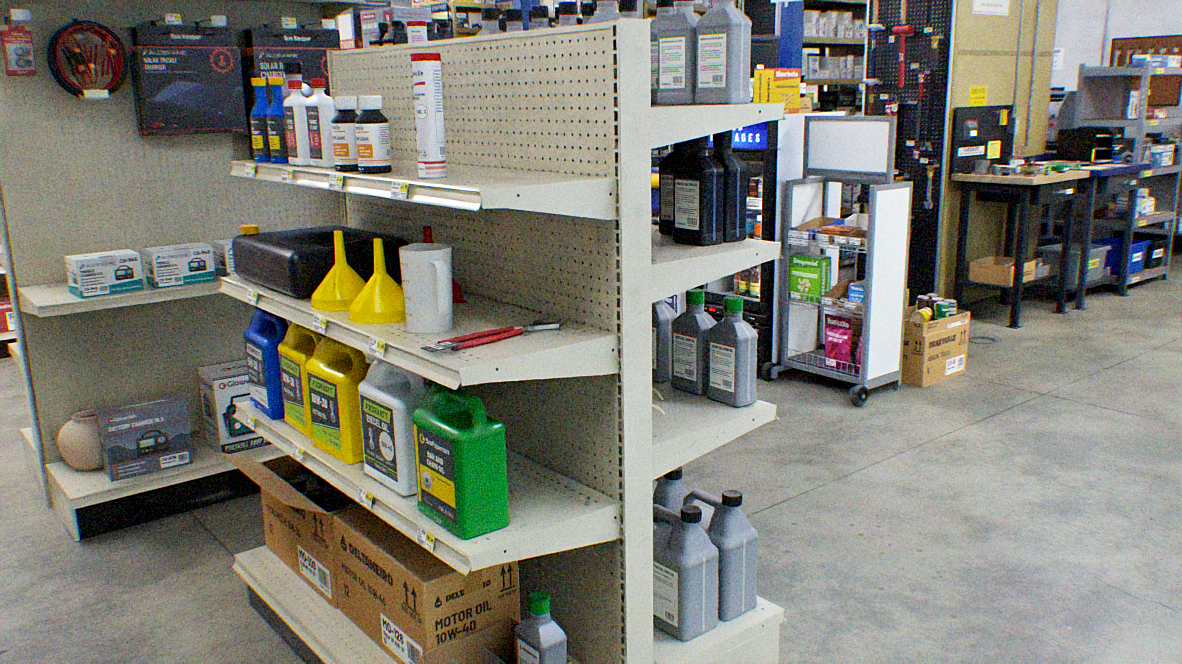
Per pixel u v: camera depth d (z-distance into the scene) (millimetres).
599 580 2104
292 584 2591
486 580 2142
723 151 2172
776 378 4926
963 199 5973
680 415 2203
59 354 3461
